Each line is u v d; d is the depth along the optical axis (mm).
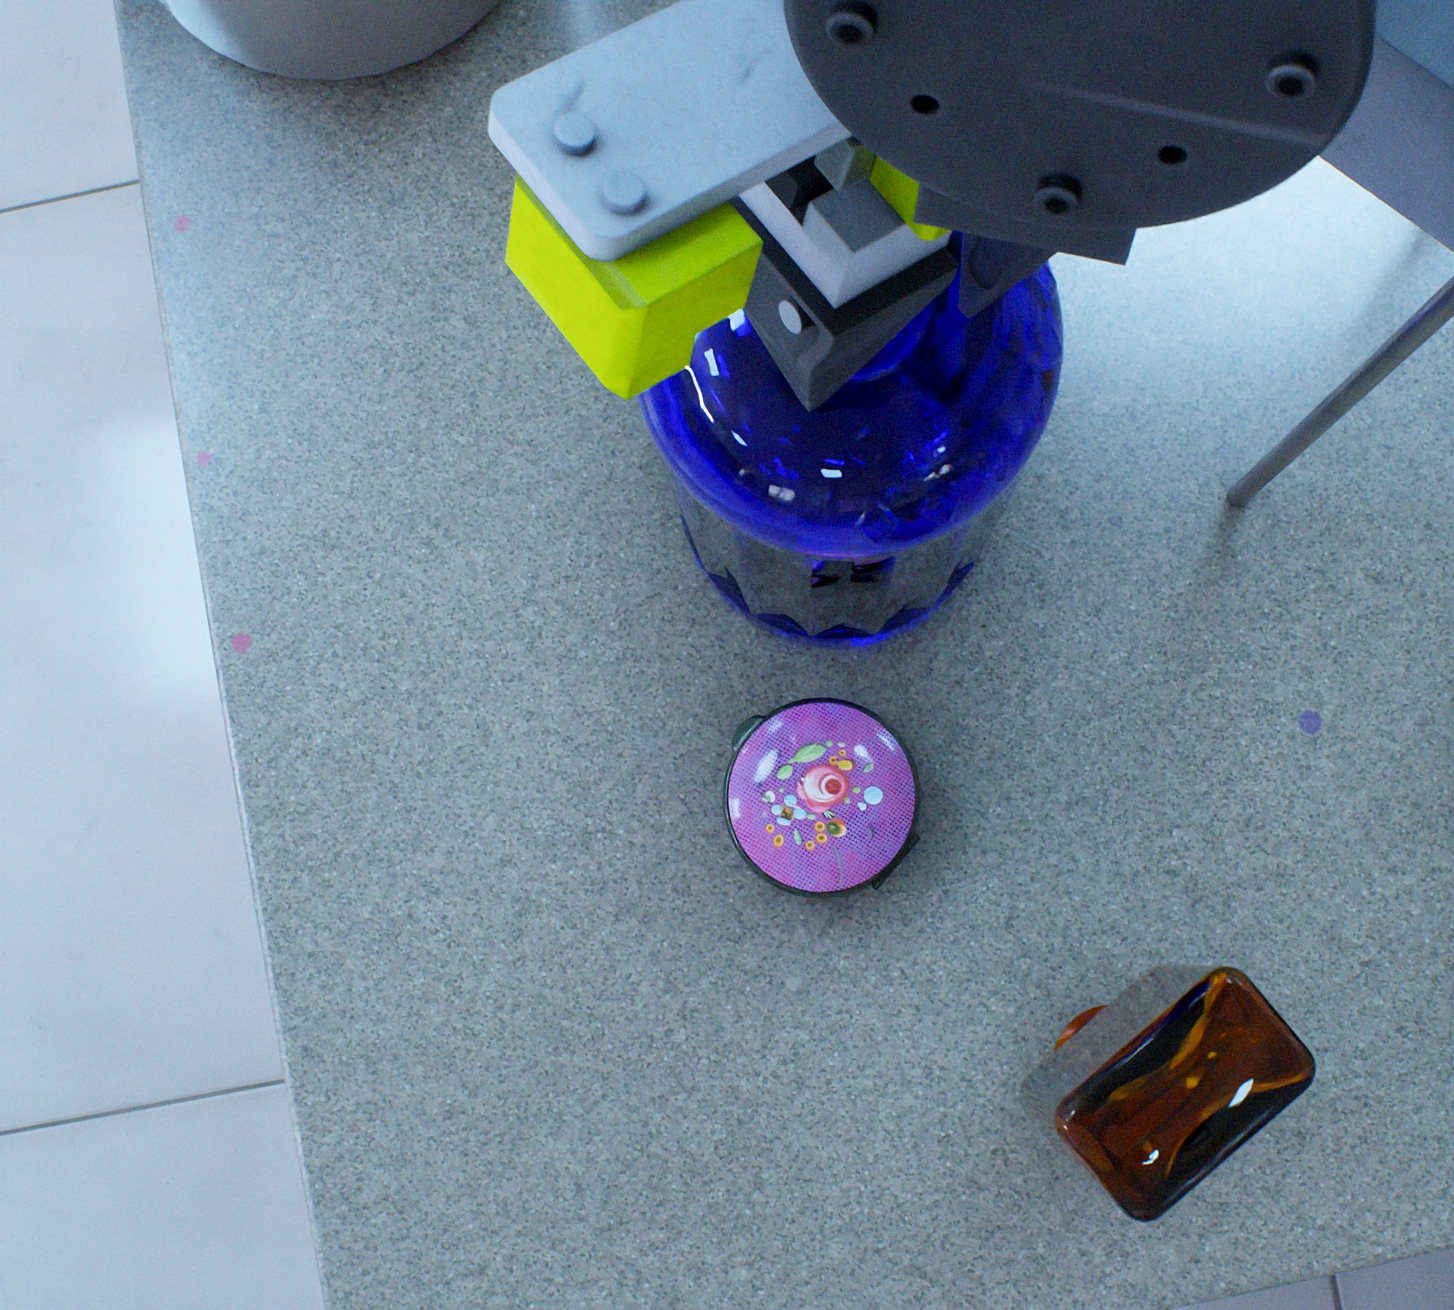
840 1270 578
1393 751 591
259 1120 1426
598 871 592
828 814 560
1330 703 593
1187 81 216
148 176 619
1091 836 590
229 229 616
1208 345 605
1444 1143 578
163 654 1465
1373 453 601
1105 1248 577
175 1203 1420
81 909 1445
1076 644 596
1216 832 589
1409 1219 575
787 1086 584
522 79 301
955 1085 583
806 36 221
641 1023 587
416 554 604
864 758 562
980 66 220
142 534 1475
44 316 1495
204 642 1465
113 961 1441
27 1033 1436
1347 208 609
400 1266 580
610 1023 587
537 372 609
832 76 226
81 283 1498
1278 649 595
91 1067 1432
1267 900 587
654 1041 586
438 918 591
